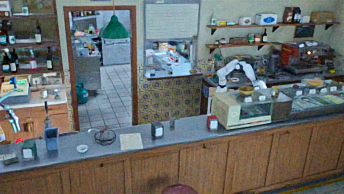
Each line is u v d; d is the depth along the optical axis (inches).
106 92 279.60
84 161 112.21
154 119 221.63
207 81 213.17
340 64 243.24
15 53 174.26
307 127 147.22
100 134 125.89
